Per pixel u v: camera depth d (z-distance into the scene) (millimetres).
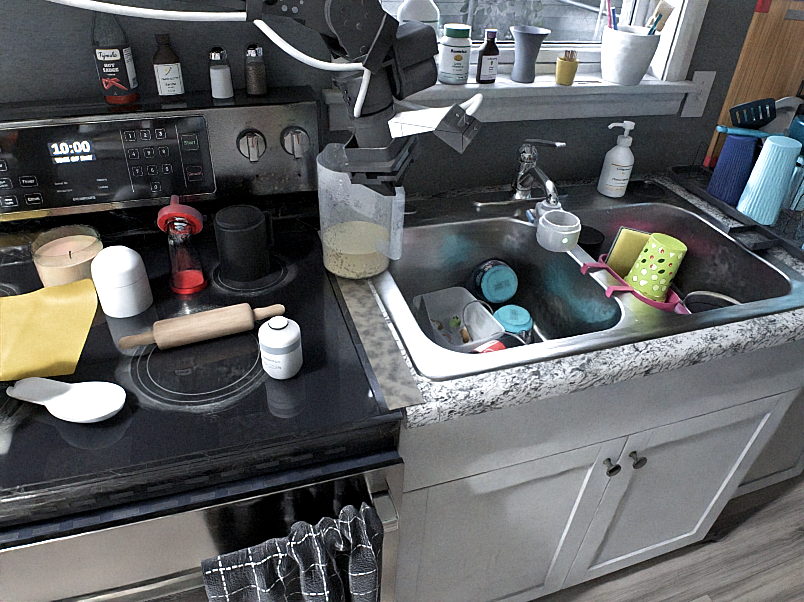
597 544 1267
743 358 997
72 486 613
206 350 808
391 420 718
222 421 701
